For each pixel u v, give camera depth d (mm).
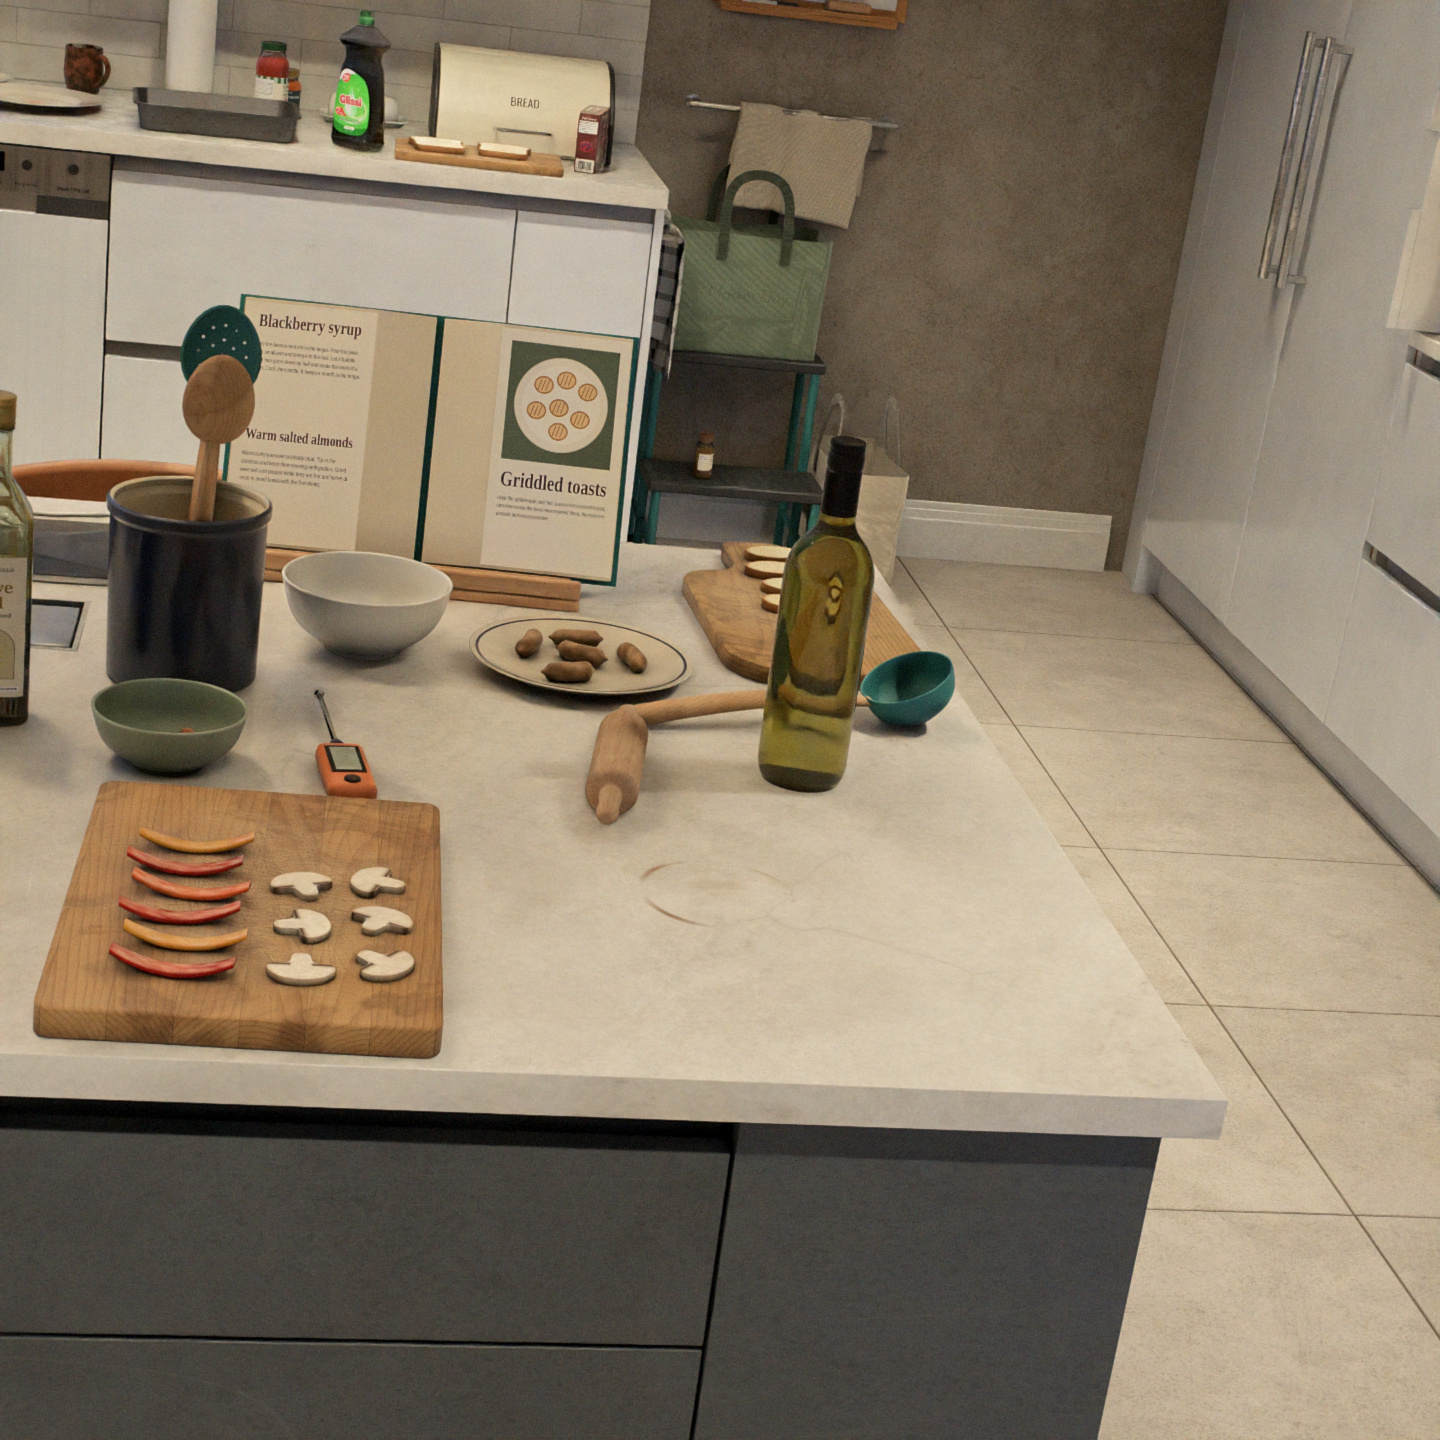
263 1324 1620
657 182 5129
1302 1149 3513
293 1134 1577
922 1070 1626
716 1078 1582
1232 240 5522
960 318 5878
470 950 1708
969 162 5746
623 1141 1620
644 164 5345
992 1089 1614
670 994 1683
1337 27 5033
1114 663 5478
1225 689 5405
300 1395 1644
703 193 5684
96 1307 1597
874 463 5860
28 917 1672
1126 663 5489
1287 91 5267
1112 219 5844
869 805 2046
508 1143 1600
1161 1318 3065
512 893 1802
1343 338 4908
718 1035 1636
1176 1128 1643
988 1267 1686
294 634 2260
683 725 2166
